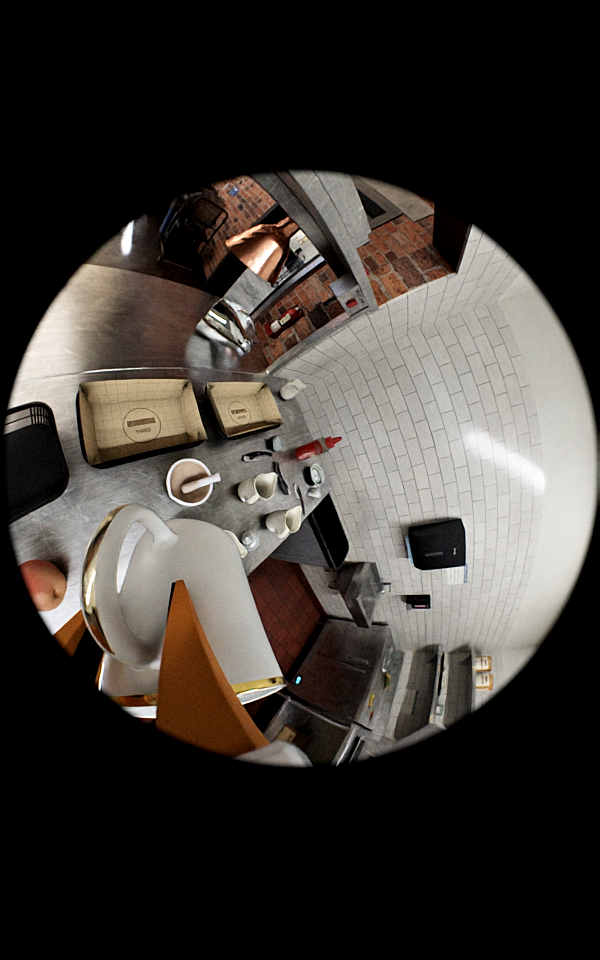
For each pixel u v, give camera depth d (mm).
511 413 544
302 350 609
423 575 1052
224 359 532
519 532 623
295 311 1129
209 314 383
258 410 604
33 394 118
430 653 1177
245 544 424
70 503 169
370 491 1099
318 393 1072
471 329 525
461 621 943
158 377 345
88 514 191
